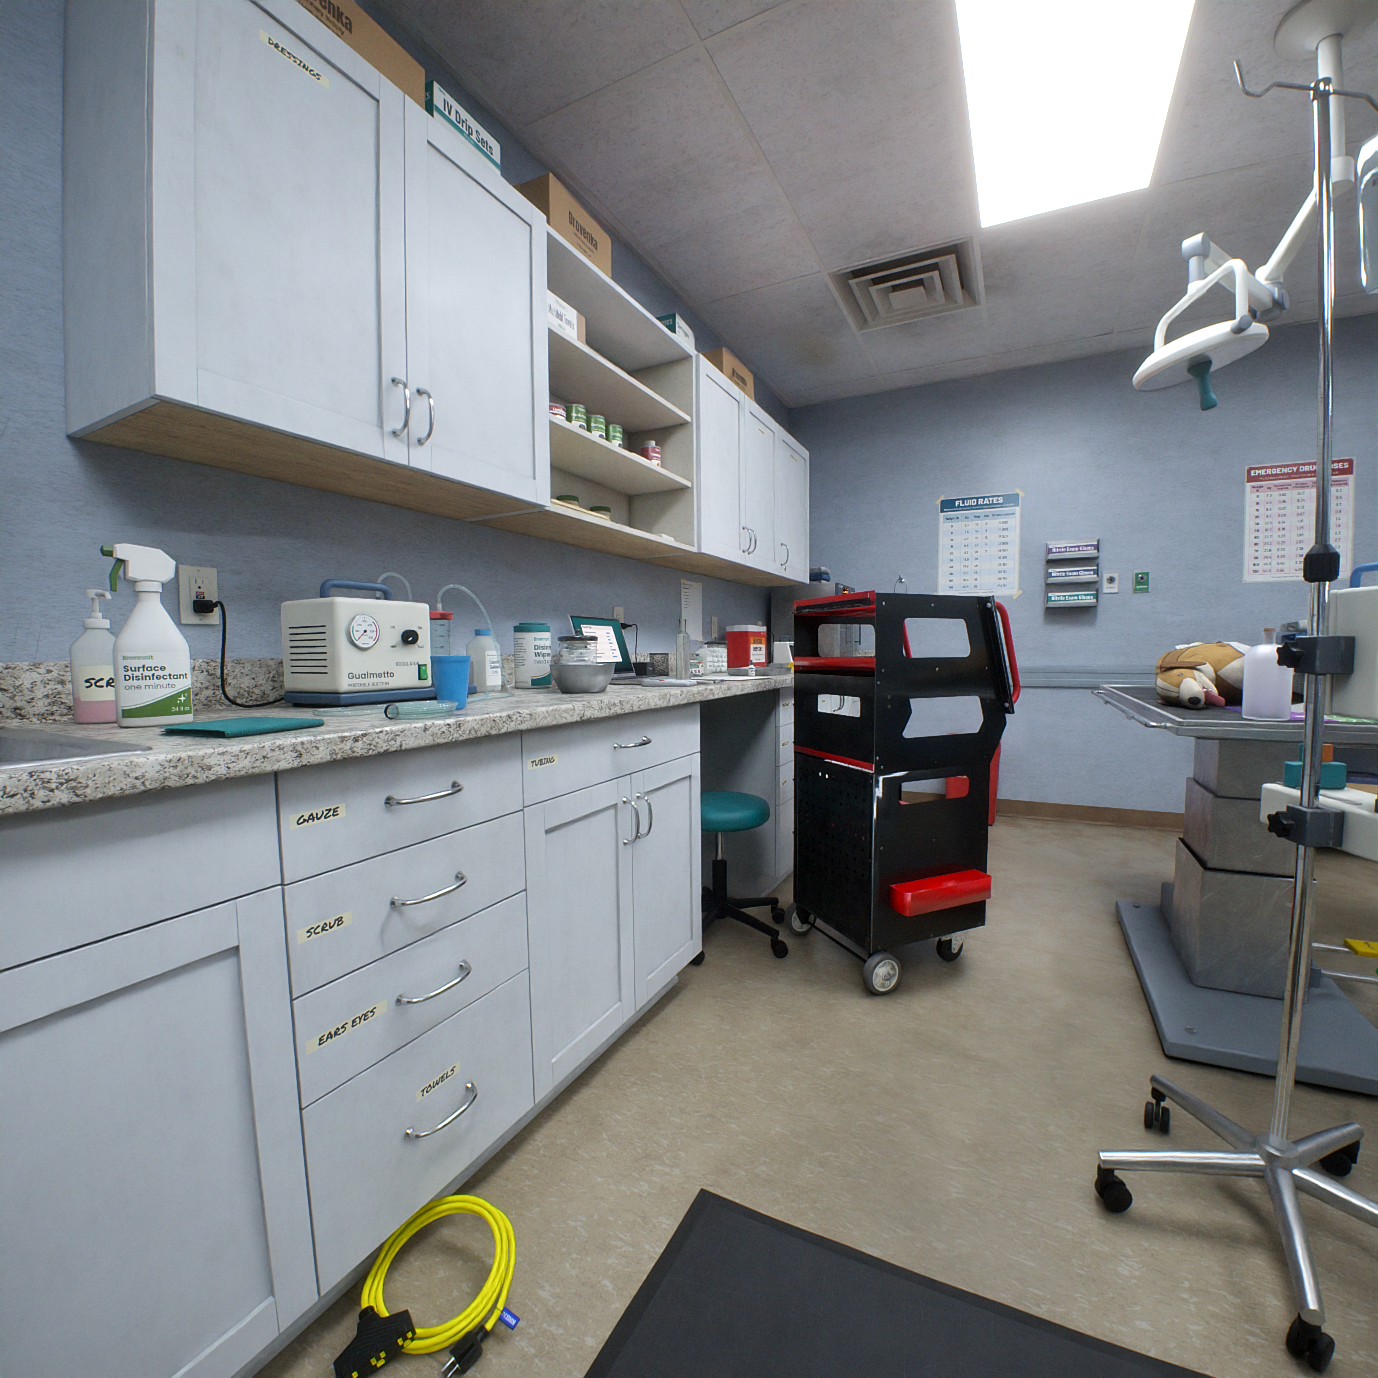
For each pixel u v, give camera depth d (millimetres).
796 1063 1572
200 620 1244
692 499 2478
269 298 1047
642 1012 1798
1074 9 1546
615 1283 1006
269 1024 804
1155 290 2855
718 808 2139
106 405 974
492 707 1235
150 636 942
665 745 1713
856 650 4213
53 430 1036
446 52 1672
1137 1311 930
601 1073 1541
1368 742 1160
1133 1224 1084
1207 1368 841
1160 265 2660
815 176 2176
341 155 1147
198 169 940
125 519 1134
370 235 1208
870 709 1851
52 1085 614
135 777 646
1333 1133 1115
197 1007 736
